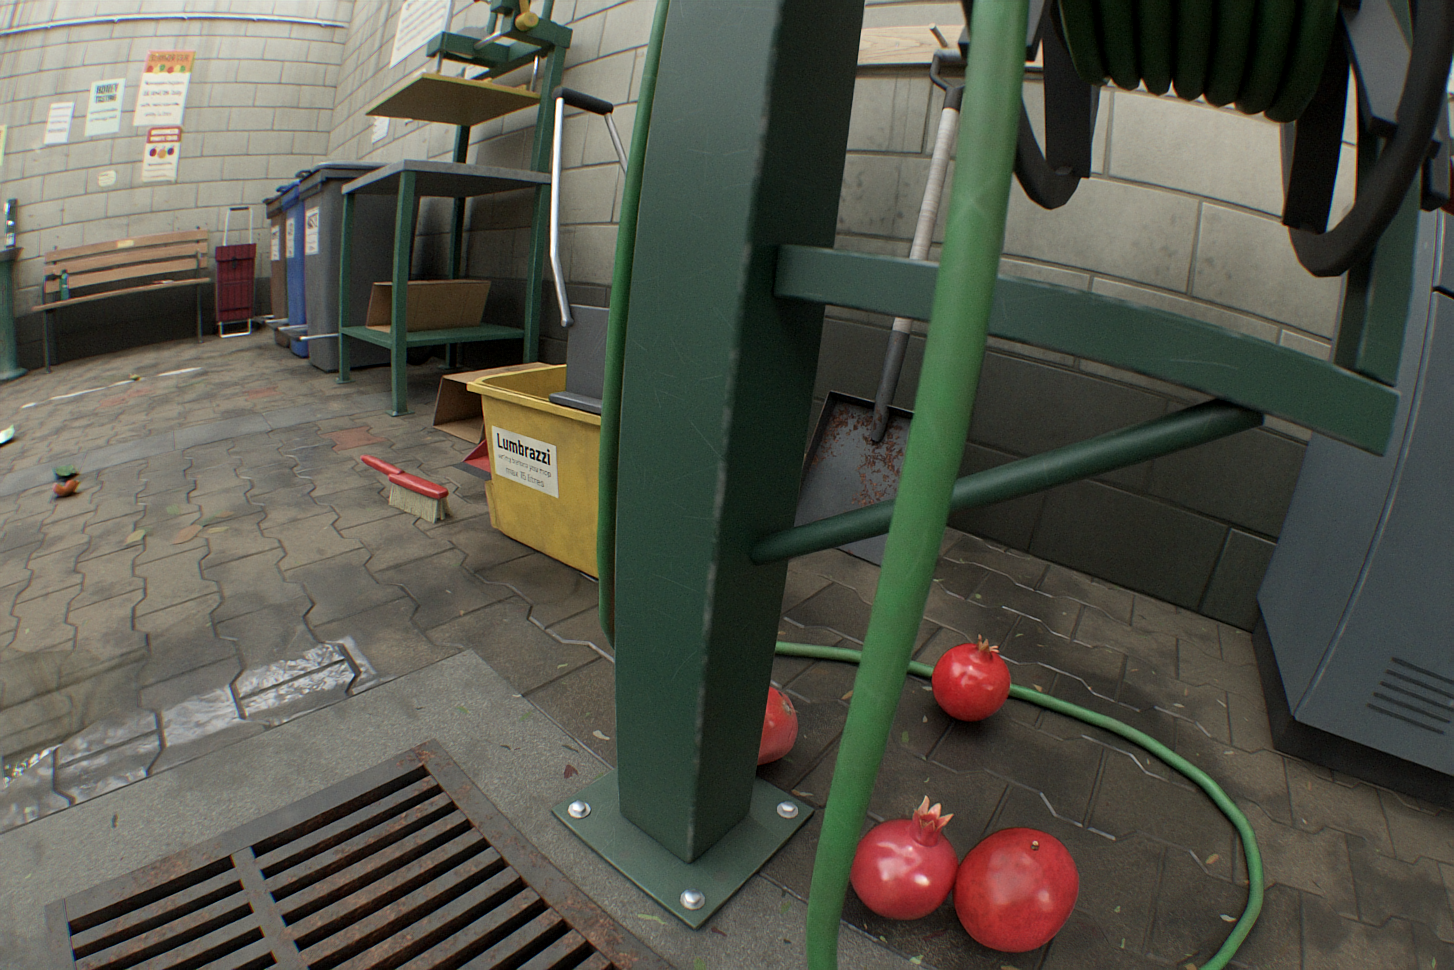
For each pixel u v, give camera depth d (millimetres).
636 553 397
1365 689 499
